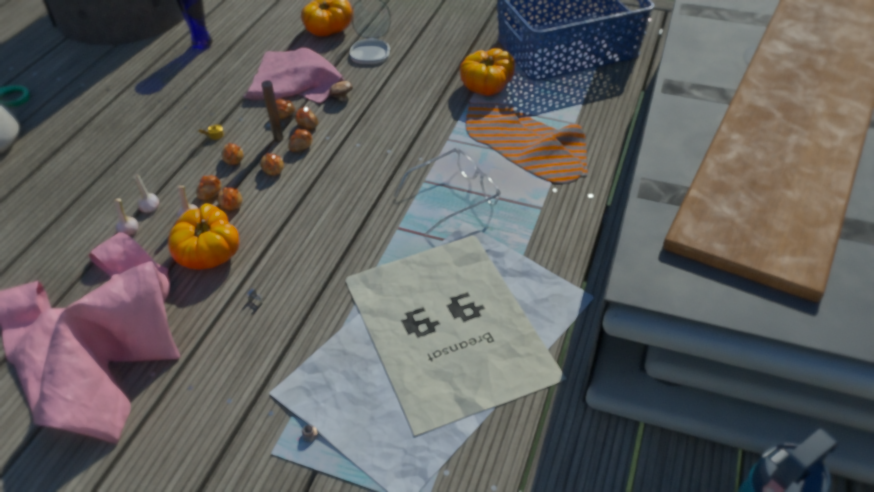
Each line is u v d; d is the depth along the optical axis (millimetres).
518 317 1101
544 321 1097
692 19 1259
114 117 1472
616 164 1338
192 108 1486
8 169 1370
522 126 1411
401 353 1060
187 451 967
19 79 1573
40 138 1432
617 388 965
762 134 1015
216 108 1484
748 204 921
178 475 945
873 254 883
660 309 834
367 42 1633
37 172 1362
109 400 975
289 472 944
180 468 951
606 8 1660
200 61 1604
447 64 1573
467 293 1134
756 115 1044
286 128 1435
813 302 836
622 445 958
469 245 1202
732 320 821
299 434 978
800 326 813
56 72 1588
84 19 1616
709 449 952
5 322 1106
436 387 1020
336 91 1465
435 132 1415
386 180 1325
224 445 975
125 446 983
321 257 1199
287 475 941
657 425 952
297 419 994
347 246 1219
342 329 1093
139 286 998
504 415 992
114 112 1484
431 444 962
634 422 980
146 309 1004
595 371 988
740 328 813
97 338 1026
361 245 1215
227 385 1036
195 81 1558
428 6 1743
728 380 887
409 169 1343
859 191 959
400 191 1303
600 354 1006
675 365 903
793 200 924
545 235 1220
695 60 1174
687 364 902
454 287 1143
